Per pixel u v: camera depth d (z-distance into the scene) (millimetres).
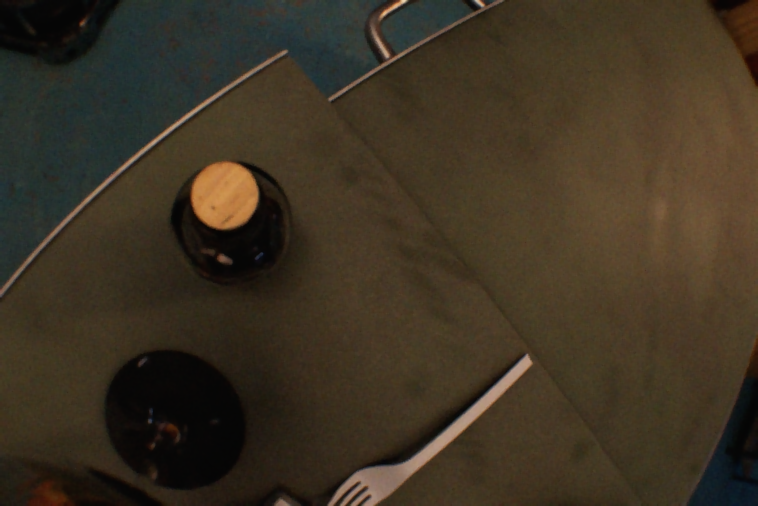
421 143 228
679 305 312
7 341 130
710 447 335
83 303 149
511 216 246
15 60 813
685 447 311
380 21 237
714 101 403
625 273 283
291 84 194
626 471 273
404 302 205
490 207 241
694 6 444
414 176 224
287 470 175
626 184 294
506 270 241
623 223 287
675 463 304
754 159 449
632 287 285
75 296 147
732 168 399
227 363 171
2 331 129
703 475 1874
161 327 162
